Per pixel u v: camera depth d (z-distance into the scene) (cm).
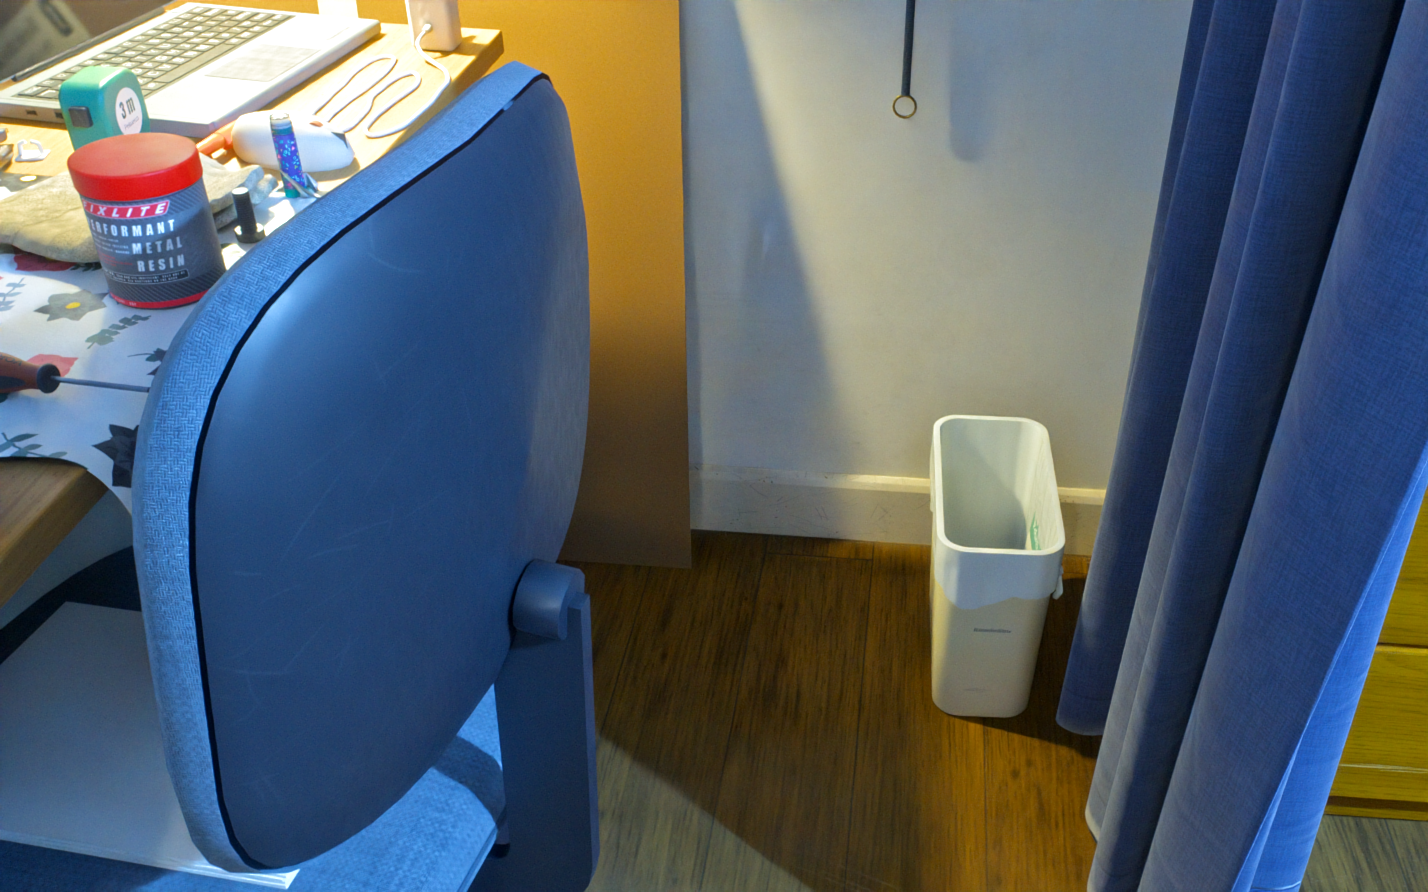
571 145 76.6
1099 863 133.6
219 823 60.7
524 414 70.8
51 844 84.1
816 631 173.4
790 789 151.3
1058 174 158.7
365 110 118.5
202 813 60.3
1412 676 133.6
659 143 154.8
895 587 181.5
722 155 159.6
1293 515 86.7
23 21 118.4
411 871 84.7
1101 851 132.8
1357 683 114.0
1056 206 161.0
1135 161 157.3
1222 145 115.6
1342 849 147.5
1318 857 146.4
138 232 84.2
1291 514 86.8
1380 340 77.7
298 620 58.1
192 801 59.7
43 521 69.8
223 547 53.6
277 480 54.3
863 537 189.5
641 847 143.7
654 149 155.1
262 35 130.7
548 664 80.6
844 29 150.3
